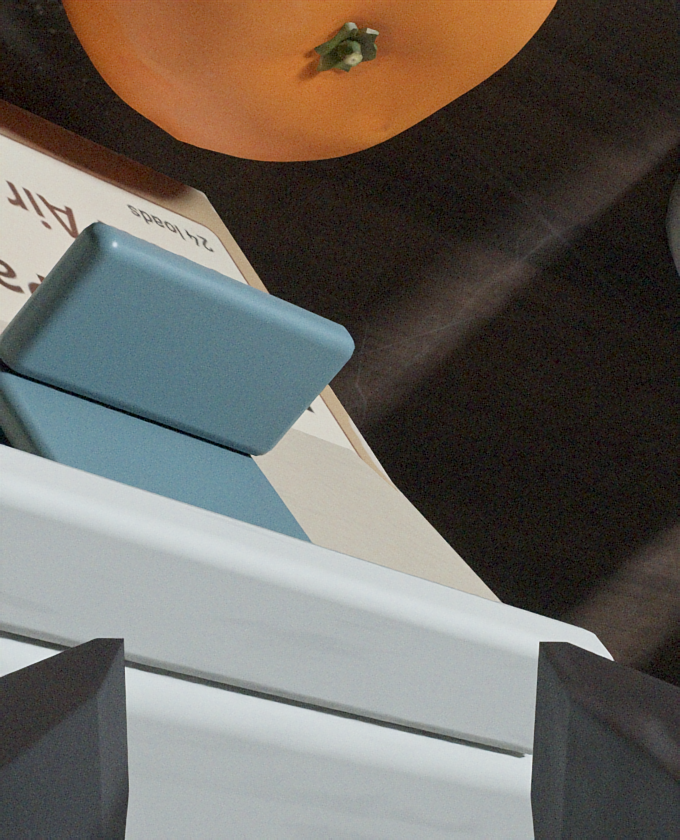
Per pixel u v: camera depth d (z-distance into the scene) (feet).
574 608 1.656
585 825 0.364
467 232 1.328
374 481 0.976
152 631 0.640
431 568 0.925
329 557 0.681
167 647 0.648
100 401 0.709
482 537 1.539
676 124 1.356
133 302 0.685
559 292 1.406
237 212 1.226
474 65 1.009
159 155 1.171
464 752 0.771
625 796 0.340
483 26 0.985
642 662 1.756
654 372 1.512
